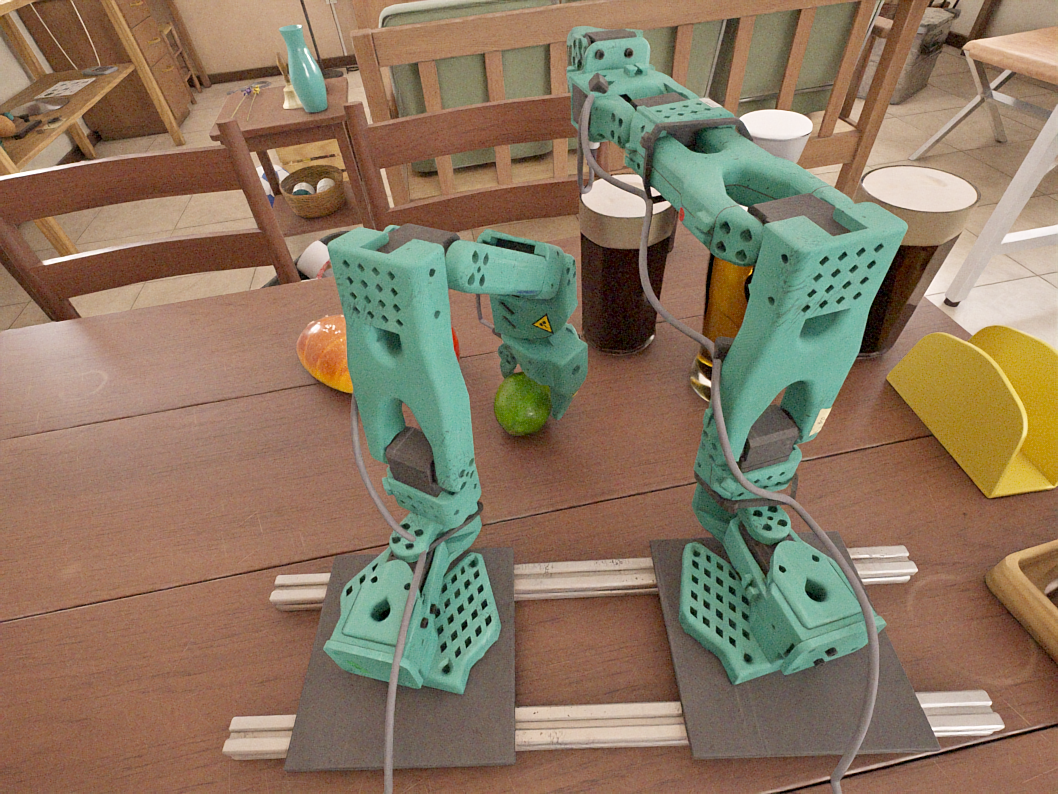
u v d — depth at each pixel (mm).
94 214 2687
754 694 323
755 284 238
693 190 260
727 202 246
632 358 573
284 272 879
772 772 318
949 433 457
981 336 472
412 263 220
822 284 220
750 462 305
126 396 593
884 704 315
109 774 344
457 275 247
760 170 270
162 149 3249
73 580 441
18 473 527
